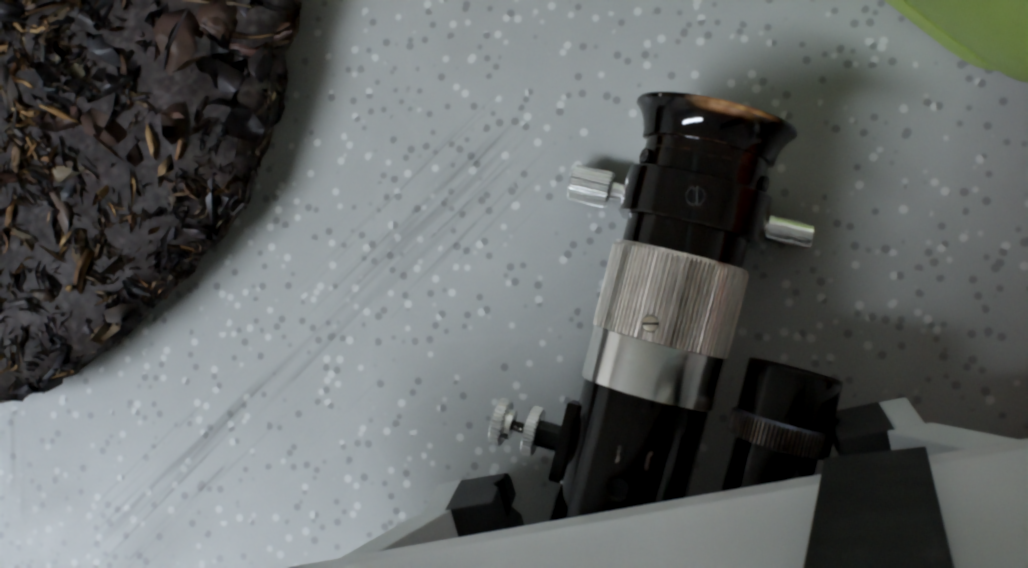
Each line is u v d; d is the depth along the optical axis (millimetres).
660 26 205
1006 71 177
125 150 206
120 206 207
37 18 210
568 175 207
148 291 212
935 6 177
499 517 182
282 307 219
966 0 169
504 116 211
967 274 191
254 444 219
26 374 215
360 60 218
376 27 217
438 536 178
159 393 224
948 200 192
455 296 211
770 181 199
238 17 205
